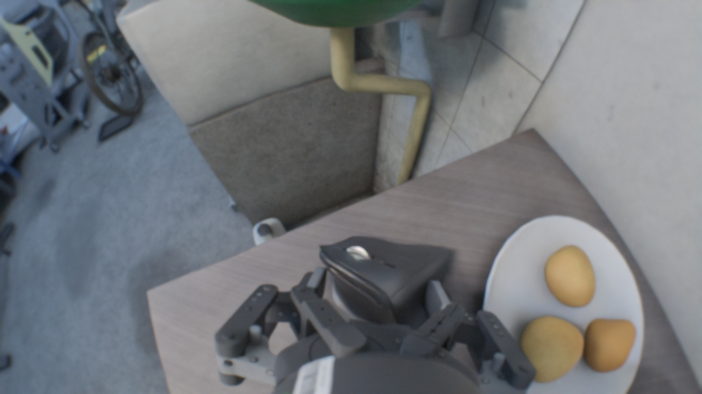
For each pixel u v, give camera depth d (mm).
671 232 175
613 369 140
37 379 583
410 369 59
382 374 57
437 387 54
